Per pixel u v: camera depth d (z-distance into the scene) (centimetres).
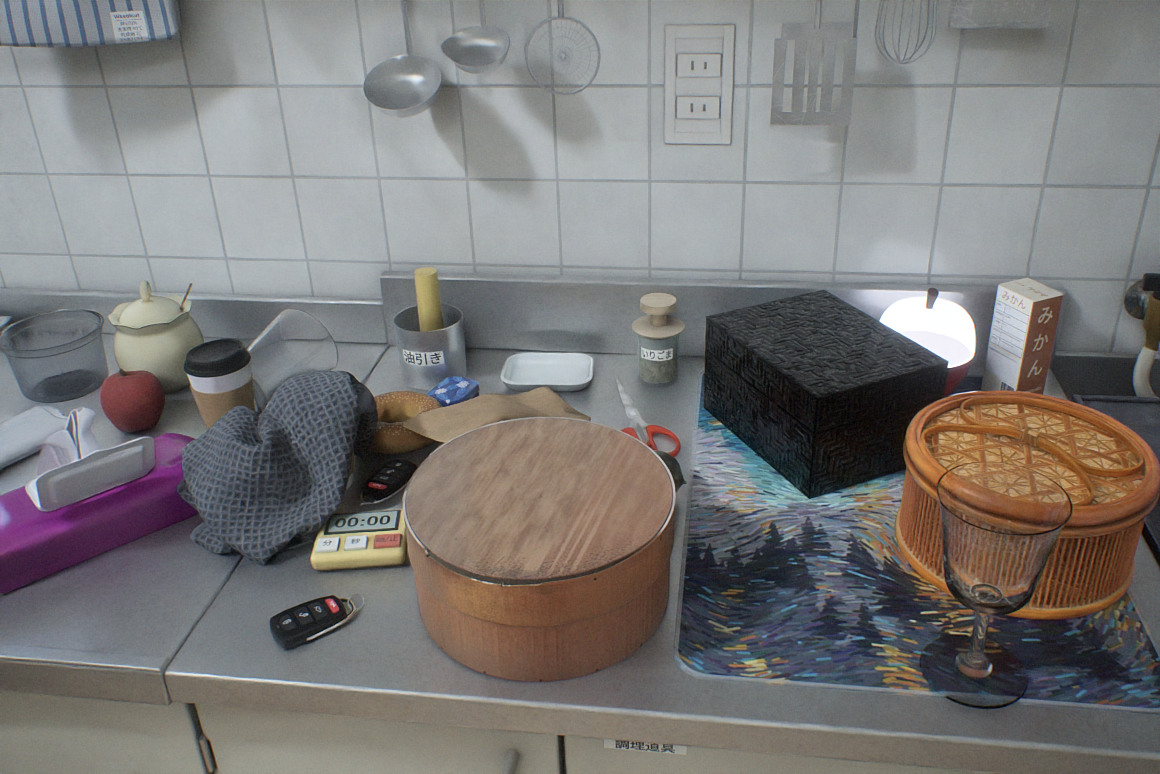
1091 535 78.0
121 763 89.7
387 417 111.8
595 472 84.1
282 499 93.6
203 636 84.0
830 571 88.5
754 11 107.5
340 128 119.9
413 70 112.6
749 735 74.8
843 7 106.1
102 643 83.7
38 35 108.7
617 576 74.9
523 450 86.9
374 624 84.7
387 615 85.6
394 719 79.3
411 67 112.4
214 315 132.8
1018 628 81.6
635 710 75.6
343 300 129.5
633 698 76.6
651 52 110.9
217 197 126.2
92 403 119.9
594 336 126.1
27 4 107.0
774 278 121.1
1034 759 72.1
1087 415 90.0
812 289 119.3
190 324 120.6
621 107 114.2
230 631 84.5
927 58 107.3
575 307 124.6
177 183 126.1
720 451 106.0
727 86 111.3
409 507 80.4
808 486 97.3
